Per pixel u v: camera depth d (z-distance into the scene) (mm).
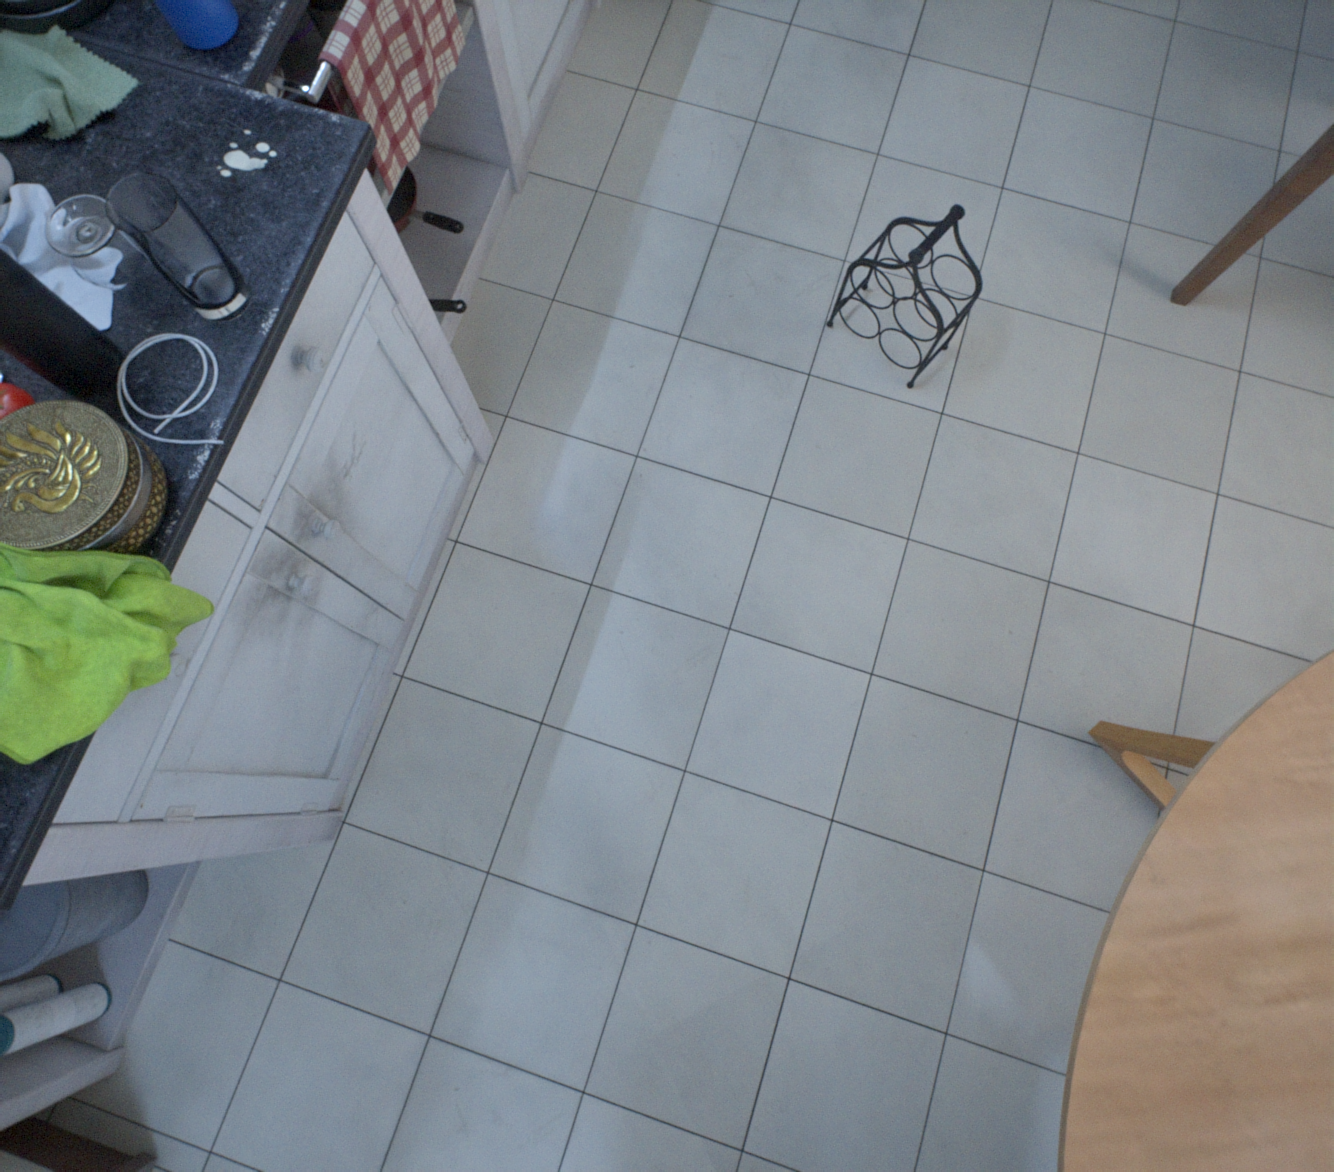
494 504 1742
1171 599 1683
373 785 1609
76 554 753
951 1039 1496
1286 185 1491
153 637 795
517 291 1859
